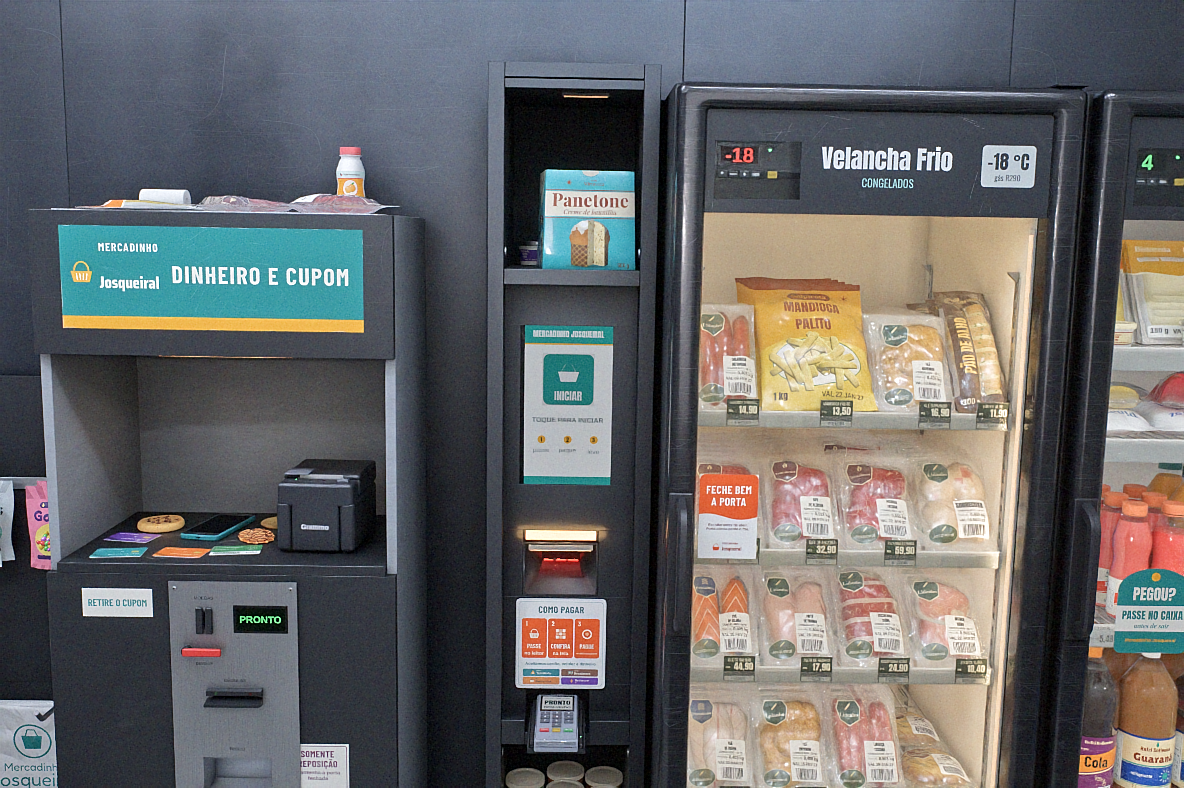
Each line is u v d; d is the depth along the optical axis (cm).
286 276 186.1
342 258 185.8
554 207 196.6
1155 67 222.5
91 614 193.7
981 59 221.9
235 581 193.3
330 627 194.6
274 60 220.2
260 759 204.1
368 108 221.7
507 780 221.2
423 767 233.9
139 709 196.3
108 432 213.1
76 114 221.1
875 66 221.8
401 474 198.4
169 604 193.2
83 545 203.0
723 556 188.3
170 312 186.6
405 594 205.3
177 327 187.0
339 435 229.0
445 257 225.9
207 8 218.7
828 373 193.9
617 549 208.6
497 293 197.2
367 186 223.8
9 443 228.2
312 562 194.9
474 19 219.6
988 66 222.1
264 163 222.9
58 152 222.1
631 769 209.9
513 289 201.6
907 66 221.9
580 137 221.3
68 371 196.0
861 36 220.9
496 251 196.2
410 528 210.3
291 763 197.6
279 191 223.7
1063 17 220.9
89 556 196.2
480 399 230.1
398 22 219.5
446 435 231.0
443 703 239.1
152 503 230.5
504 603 209.7
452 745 240.4
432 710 239.3
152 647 194.7
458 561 234.8
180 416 228.1
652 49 220.8
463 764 241.1
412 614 214.6
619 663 211.7
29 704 233.6
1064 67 222.3
